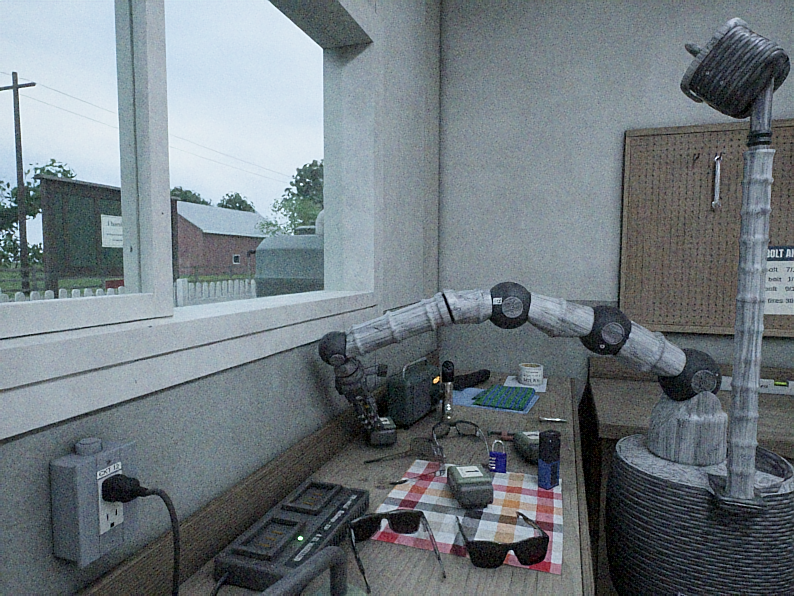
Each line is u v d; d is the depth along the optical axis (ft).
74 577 2.072
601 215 7.139
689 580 3.316
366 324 3.764
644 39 6.818
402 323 3.699
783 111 6.390
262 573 2.500
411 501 3.465
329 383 4.308
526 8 7.259
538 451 4.050
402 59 5.945
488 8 7.422
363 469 4.009
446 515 3.276
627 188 6.916
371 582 2.598
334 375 4.398
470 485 3.331
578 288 7.303
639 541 3.525
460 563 2.766
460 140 7.685
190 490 2.712
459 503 3.314
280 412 3.565
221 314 2.879
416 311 3.708
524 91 7.346
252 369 3.227
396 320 3.711
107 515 2.017
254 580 2.518
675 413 3.660
